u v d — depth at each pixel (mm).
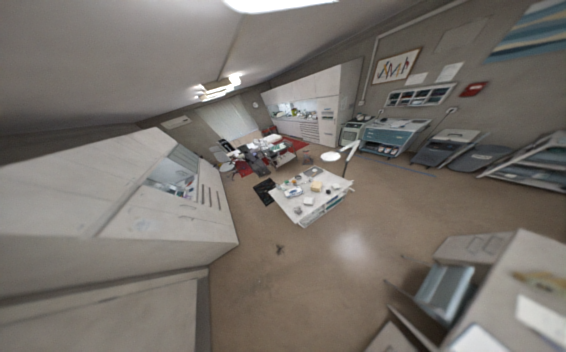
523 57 1091
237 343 1081
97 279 872
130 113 1882
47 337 640
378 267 1223
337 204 1821
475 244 924
